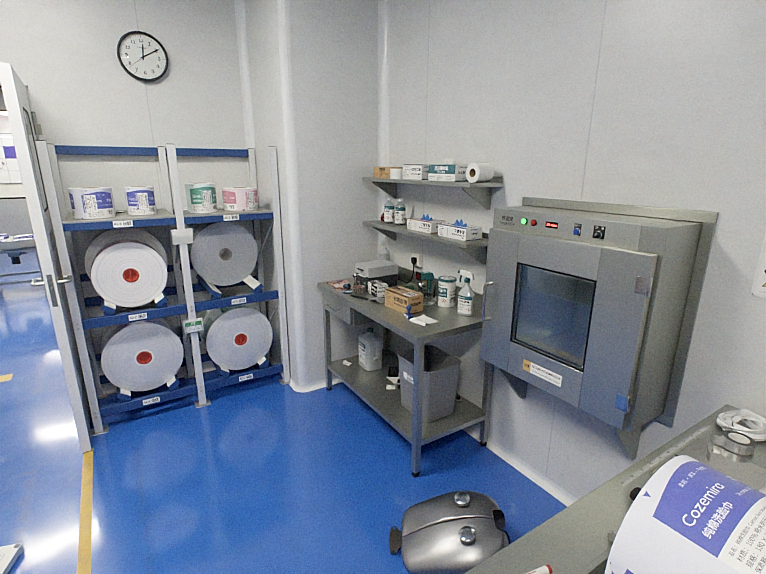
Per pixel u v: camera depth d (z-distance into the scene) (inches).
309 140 113.30
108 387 128.26
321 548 76.78
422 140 110.70
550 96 78.26
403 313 97.06
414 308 96.59
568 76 74.80
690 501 26.03
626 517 27.11
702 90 58.79
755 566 22.56
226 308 124.34
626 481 45.83
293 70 107.02
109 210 102.91
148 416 116.52
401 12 110.48
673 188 63.49
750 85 54.47
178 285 129.98
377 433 109.68
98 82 110.43
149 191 108.44
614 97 68.76
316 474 95.08
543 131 80.51
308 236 119.47
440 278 101.00
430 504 79.27
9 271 270.71
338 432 110.00
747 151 55.65
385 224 117.48
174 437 107.65
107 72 110.92
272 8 105.84
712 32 56.96
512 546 37.97
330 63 111.52
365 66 116.77
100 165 114.69
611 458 78.29
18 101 82.29
